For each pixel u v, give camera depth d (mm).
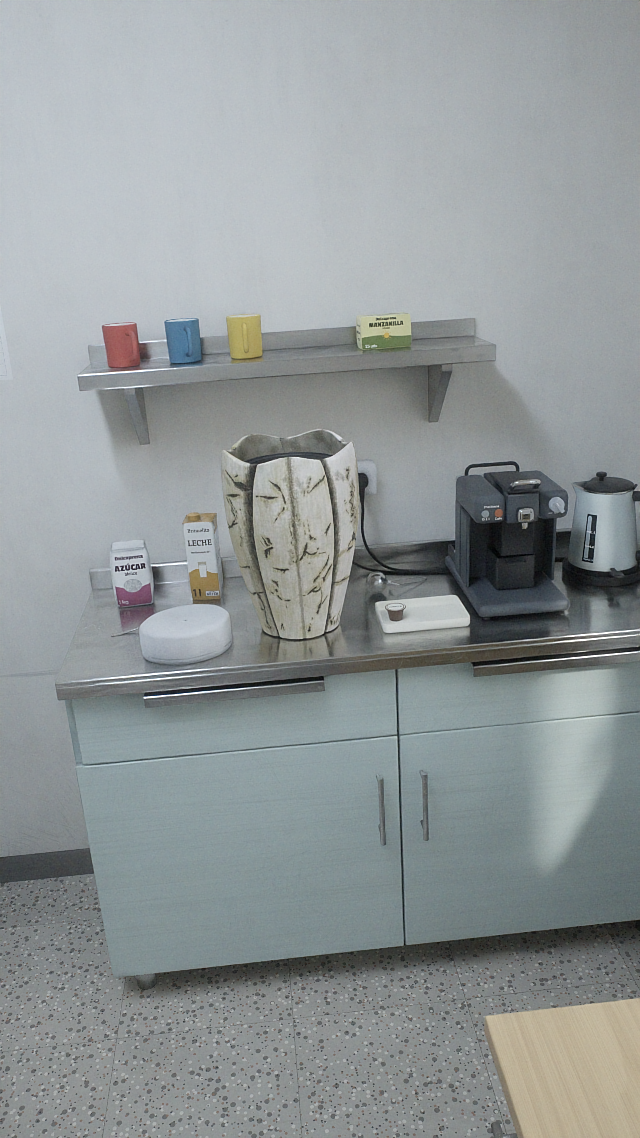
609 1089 1014
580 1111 991
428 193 2016
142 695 1817
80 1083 1930
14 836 2521
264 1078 1914
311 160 1972
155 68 1885
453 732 1909
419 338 2113
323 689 1808
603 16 1920
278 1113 1836
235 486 1749
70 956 2277
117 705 1820
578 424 2235
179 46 1874
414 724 1894
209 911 2022
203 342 2075
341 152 1971
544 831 2021
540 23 1915
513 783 1968
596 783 1987
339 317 2095
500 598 1927
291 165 1972
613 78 1964
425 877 2039
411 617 1939
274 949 2076
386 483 2247
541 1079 1031
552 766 1961
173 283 2038
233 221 2003
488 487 1908
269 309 2076
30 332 2050
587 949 2195
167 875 1978
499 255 2076
